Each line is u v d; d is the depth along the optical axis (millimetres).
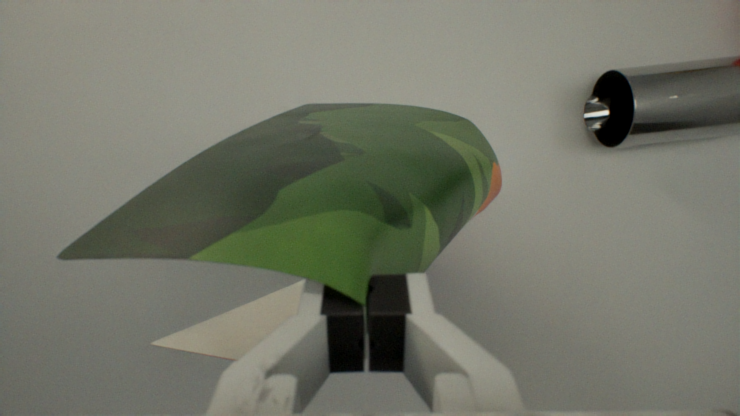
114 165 369
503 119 345
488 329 360
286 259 102
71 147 370
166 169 366
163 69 359
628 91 327
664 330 351
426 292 98
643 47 334
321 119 232
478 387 73
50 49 364
